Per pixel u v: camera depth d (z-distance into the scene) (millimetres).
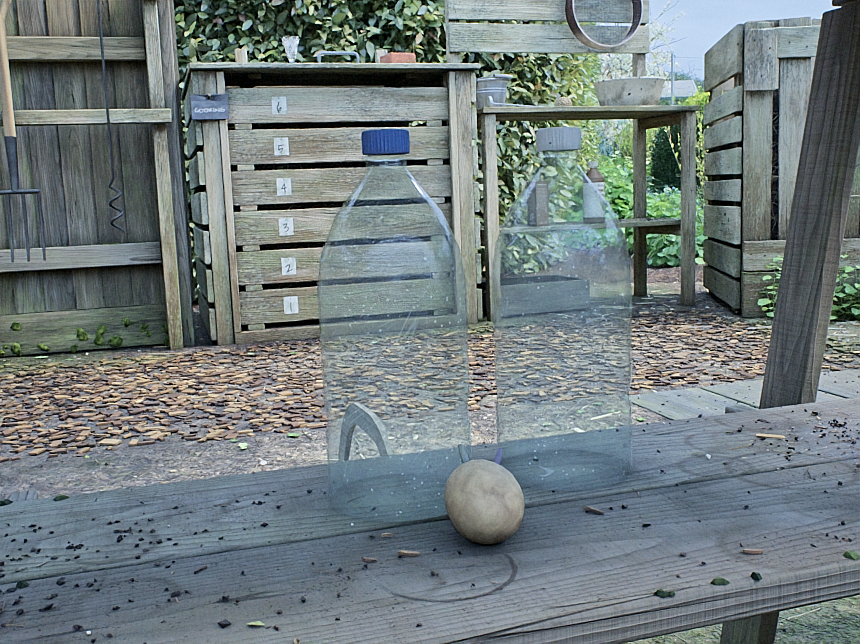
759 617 907
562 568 497
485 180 3416
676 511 577
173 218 3072
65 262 3065
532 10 3754
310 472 689
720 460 679
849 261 3258
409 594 473
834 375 2322
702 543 524
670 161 8227
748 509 575
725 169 3531
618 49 3892
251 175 3144
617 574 487
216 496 641
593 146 8480
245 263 3177
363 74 3324
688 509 580
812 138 899
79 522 598
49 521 602
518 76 5284
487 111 3353
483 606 456
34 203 3065
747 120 3261
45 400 2393
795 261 906
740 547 516
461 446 559
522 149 5287
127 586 495
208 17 4612
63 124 2903
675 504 590
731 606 471
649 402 2118
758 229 3312
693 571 487
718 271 3807
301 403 2267
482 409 2131
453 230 3368
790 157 3256
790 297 909
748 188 3296
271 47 4514
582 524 561
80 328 3154
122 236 3161
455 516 525
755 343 2817
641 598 457
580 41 3818
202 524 586
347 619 447
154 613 461
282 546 544
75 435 2017
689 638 1009
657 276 4772
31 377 2736
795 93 3221
